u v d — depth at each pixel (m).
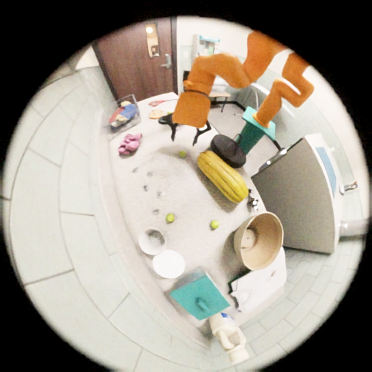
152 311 0.168
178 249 0.305
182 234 0.314
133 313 0.118
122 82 0.611
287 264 0.432
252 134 0.473
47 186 0.069
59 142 0.093
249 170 1.349
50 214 0.069
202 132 0.286
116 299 0.114
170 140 0.376
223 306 0.188
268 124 0.381
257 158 1.400
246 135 0.514
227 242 0.311
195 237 0.313
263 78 0.617
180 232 0.315
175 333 0.143
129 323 0.086
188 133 0.385
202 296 0.197
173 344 0.094
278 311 0.172
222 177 0.274
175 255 0.257
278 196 0.569
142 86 0.829
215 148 0.305
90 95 0.200
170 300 0.266
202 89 0.166
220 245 0.309
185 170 0.352
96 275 0.113
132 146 0.322
